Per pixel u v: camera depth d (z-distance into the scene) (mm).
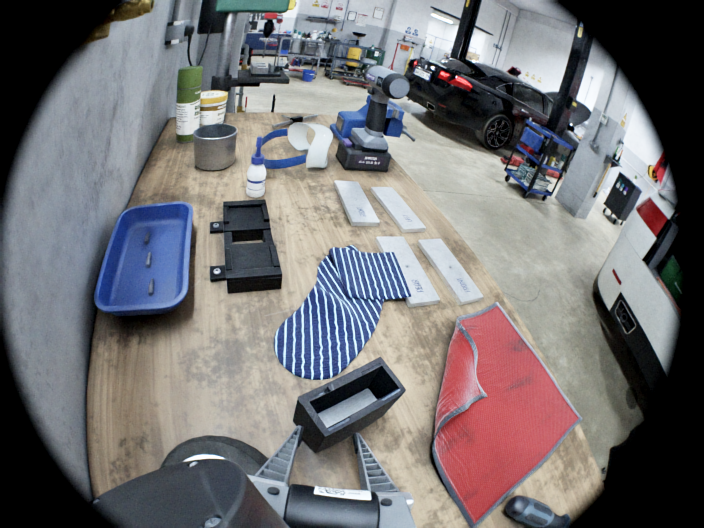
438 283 480
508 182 3547
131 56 356
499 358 391
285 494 122
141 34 364
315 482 246
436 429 285
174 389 282
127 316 326
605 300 1542
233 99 1509
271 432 276
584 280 2327
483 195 2994
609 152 2712
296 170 653
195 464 62
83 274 292
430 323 418
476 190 3040
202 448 210
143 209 417
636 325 1201
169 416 258
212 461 61
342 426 227
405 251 507
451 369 341
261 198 554
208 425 265
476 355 358
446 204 2630
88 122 265
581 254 2696
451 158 3589
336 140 823
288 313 387
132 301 327
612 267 1465
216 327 350
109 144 359
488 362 383
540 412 331
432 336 402
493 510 230
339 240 508
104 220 371
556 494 236
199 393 287
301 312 387
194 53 1135
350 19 6806
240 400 294
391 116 764
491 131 4249
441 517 227
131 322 322
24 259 155
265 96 4202
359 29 7122
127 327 315
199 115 669
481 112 3974
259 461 238
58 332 210
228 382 305
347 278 431
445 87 3896
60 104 179
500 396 346
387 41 7401
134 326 320
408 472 266
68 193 243
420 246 534
